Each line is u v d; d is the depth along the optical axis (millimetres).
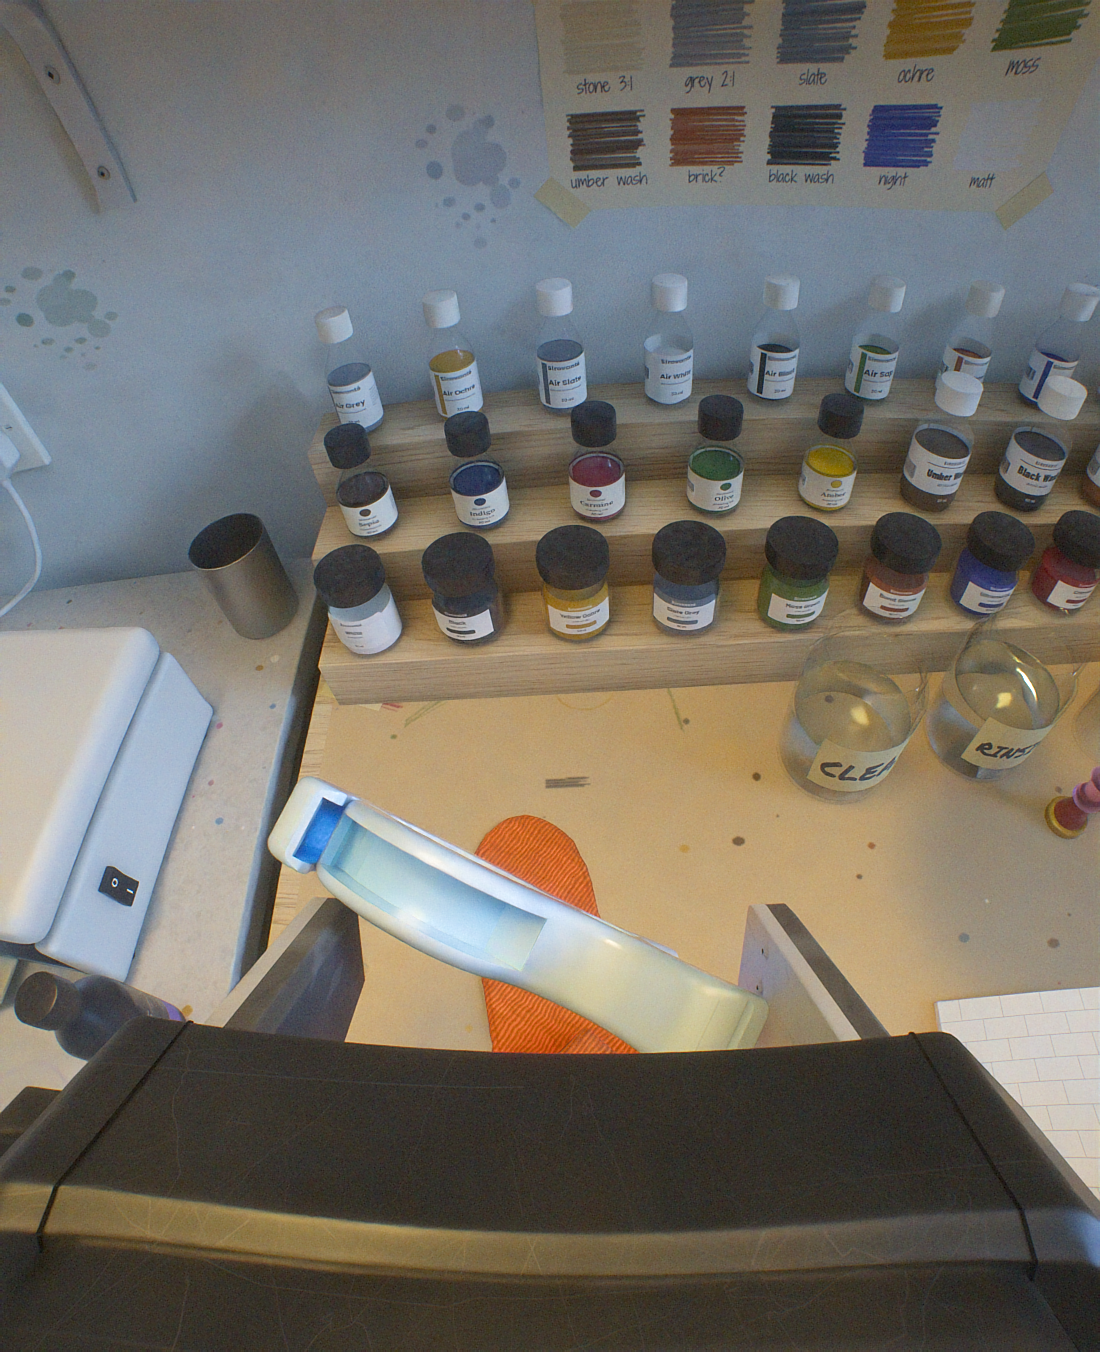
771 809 401
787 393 409
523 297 417
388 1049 66
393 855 127
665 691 458
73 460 502
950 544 420
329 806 149
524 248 391
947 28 285
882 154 332
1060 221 352
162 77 300
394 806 426
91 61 294
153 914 392
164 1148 50
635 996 114
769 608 411
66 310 400
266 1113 56
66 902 322
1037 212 349
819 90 308
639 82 310
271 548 488
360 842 135
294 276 398
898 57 294
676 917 369
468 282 408
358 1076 62
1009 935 336
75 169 332
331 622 424
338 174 348
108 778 367
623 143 337
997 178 336
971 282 389
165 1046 63
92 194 343
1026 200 344
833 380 433
